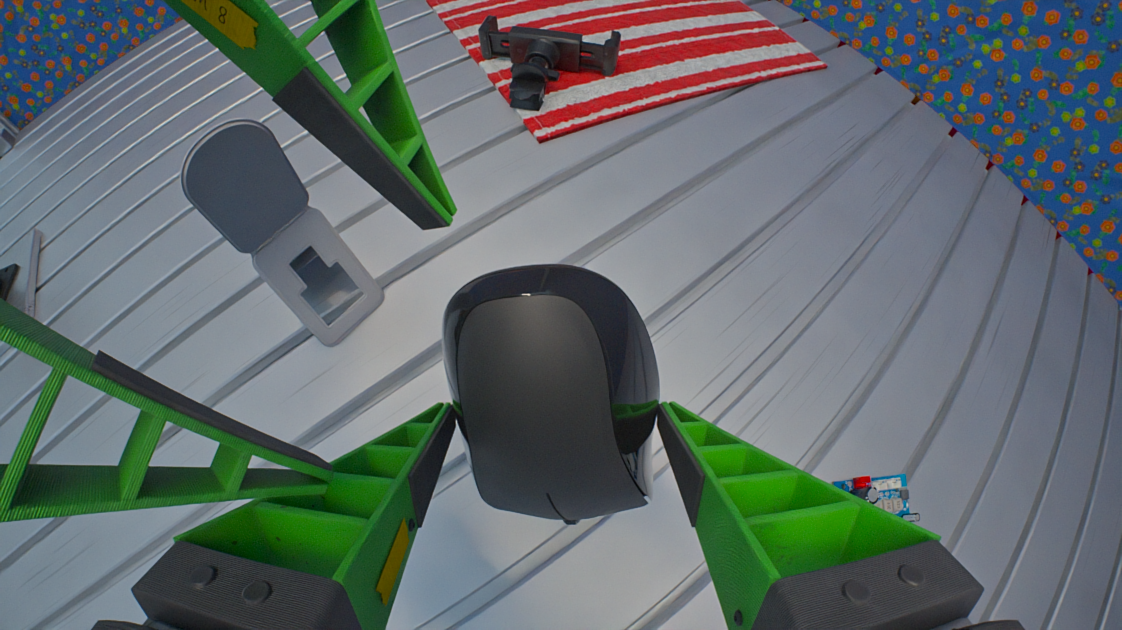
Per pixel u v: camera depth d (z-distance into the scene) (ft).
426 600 0.572
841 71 1.256
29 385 0.673
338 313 0.819
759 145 1.083
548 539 0.626
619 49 1.100
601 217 0.900
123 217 0.929
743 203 0.931
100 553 0.533
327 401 0.713
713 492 0.257
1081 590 0.486
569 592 0.586
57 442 0.643
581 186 0.938
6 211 0.960
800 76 1.207
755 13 1.384
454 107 1.091
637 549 0.616
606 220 0.897
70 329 0.751
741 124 1.062
